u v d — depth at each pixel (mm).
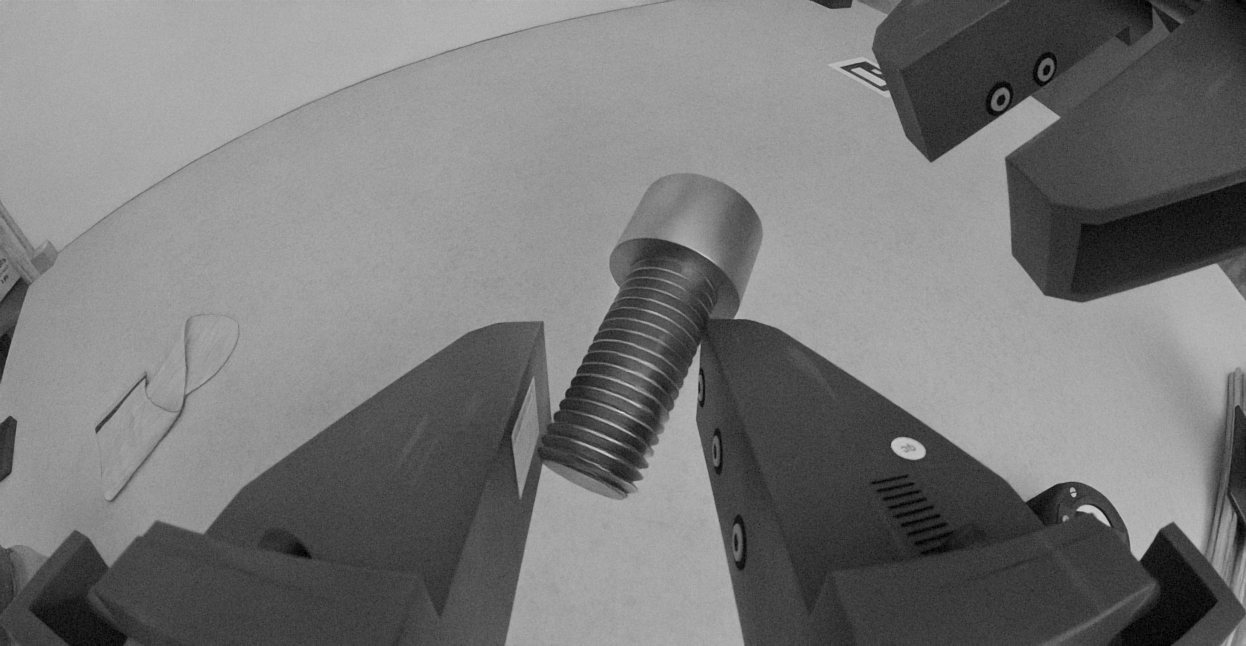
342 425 68
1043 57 64
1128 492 192
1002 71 68
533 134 419
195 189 408
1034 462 218
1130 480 197
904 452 57
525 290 306
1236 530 135
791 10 677
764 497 54
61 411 239
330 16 444
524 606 194
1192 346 257
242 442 238
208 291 314
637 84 478
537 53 538
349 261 326
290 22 420
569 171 382
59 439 223
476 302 300
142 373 262
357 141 430
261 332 288
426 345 281
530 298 302
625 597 196
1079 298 54
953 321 285
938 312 290
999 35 62
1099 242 52
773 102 459
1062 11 56
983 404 246
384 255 329
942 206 362
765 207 353
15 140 255
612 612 192
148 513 203
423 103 470
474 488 55
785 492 53
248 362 273
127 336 287
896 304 295
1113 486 197
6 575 79
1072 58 64
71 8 230
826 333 282
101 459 217
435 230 343
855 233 337
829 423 65
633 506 223
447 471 58
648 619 190
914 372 262
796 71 513
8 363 264
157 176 425
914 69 68
